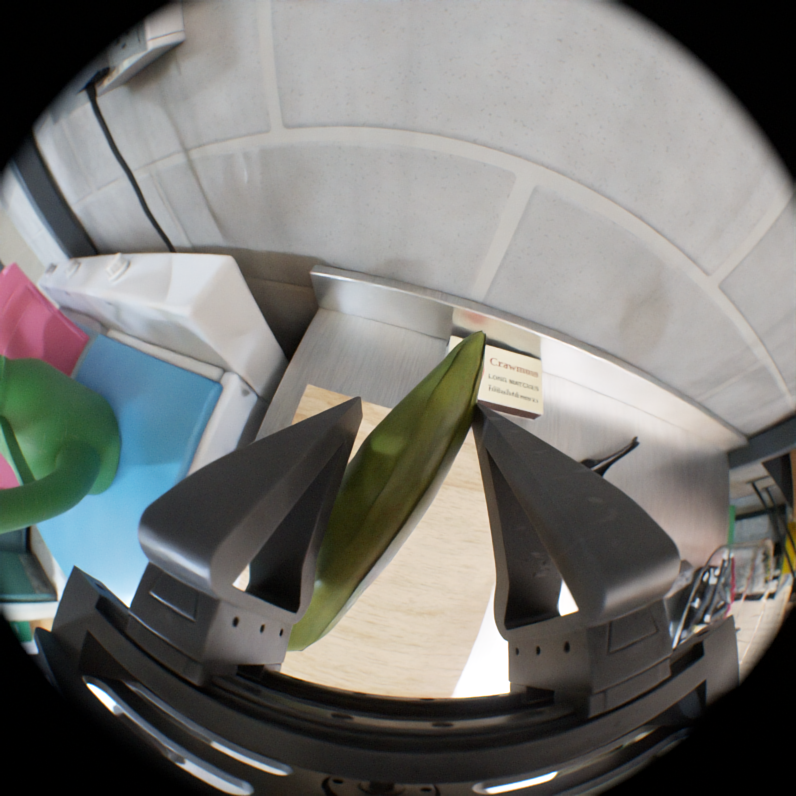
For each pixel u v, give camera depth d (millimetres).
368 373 281
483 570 208
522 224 171
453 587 201
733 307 112
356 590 79
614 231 139
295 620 53
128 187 167
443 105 105
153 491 179
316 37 61
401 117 119
